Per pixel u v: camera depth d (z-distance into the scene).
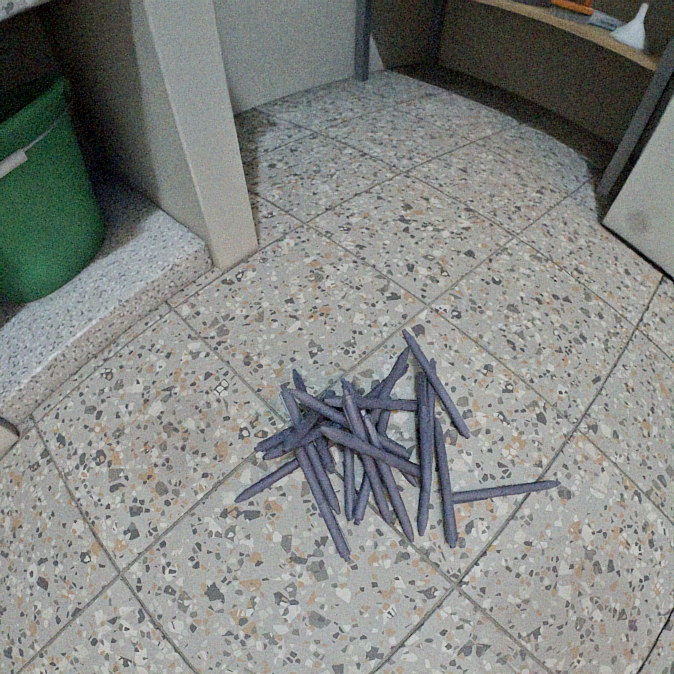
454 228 0.569
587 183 0.669
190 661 0.332
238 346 0.471
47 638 0.327
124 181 0.560
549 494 0.403
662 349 0.491
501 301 0.509
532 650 0.339
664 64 0.355
